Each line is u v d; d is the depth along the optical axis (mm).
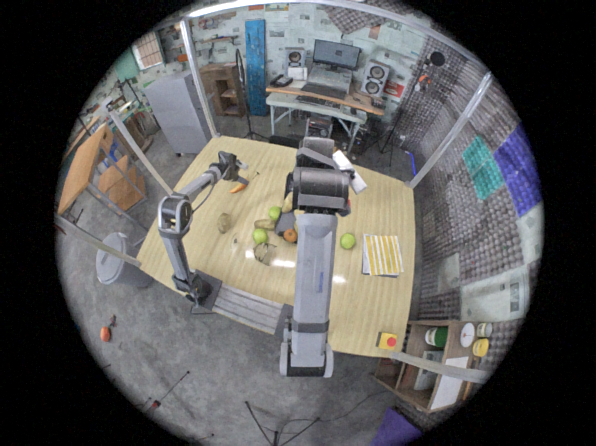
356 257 801
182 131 1642
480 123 907
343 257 799
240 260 767
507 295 538
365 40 1223
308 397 1047
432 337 832
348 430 871
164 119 1469
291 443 800
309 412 977
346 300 716
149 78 1938
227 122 2384
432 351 836
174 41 1358
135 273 1115
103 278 845
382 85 1443
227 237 809
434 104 1544
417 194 1978
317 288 221
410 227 885
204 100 835
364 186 318
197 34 1323
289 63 1500
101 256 898
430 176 1792
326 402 1025
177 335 1184
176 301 1316
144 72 1792
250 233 824
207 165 995
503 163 696
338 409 989
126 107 1469
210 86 1934
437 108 1571
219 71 1708
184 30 418
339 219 880
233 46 1547
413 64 1257
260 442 784
